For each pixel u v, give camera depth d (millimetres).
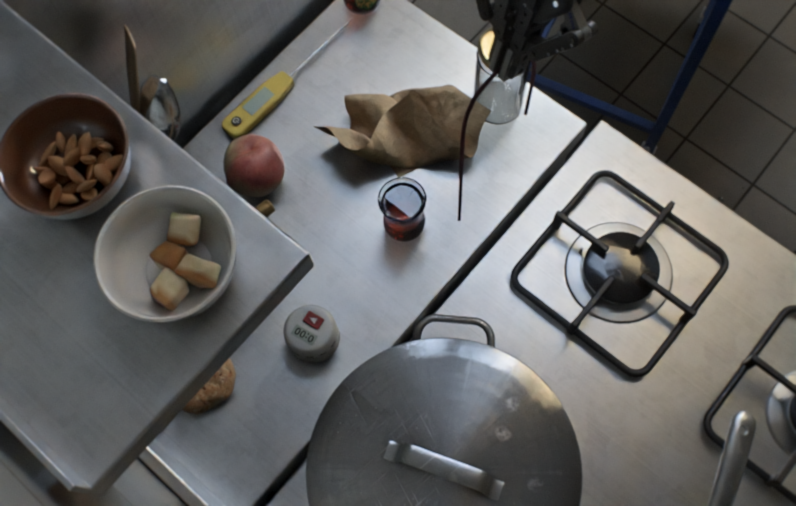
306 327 1024
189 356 596
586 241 1116
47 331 606
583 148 1165
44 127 639
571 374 1062
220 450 1028
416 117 1102
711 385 1050
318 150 1157
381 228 1115
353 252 1106
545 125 1155
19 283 620
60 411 586
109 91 671
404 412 819
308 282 1095
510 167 1136
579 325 1057
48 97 624
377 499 793
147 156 650
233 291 610
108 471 572
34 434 572
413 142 1128
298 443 1027
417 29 1215
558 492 788
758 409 1037
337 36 1217
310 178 1144
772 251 1104
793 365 1053
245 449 1027
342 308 1081
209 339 599
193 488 926
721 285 1092
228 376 1034
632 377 1058
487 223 1111
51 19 843
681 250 1110
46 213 592
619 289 1070
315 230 1118
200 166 645
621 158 1158
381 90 1184
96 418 584
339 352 1063
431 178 1136
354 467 804
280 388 1051
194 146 1168
